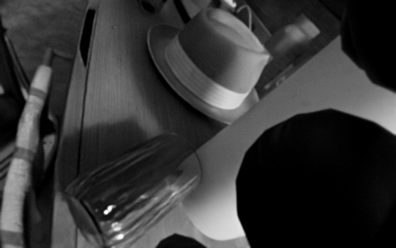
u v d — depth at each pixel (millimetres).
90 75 243
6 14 1187
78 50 253
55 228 140
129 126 236
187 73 327
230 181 169
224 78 322
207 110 345
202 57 308
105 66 267
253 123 161
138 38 352
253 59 312
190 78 330
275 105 148
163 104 293
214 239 217
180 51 328
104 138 209
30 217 306
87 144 194
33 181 270
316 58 137
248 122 168
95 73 250
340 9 513
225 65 307
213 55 302
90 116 213
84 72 240
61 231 142
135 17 388
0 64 566
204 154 208
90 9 317
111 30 319
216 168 182
